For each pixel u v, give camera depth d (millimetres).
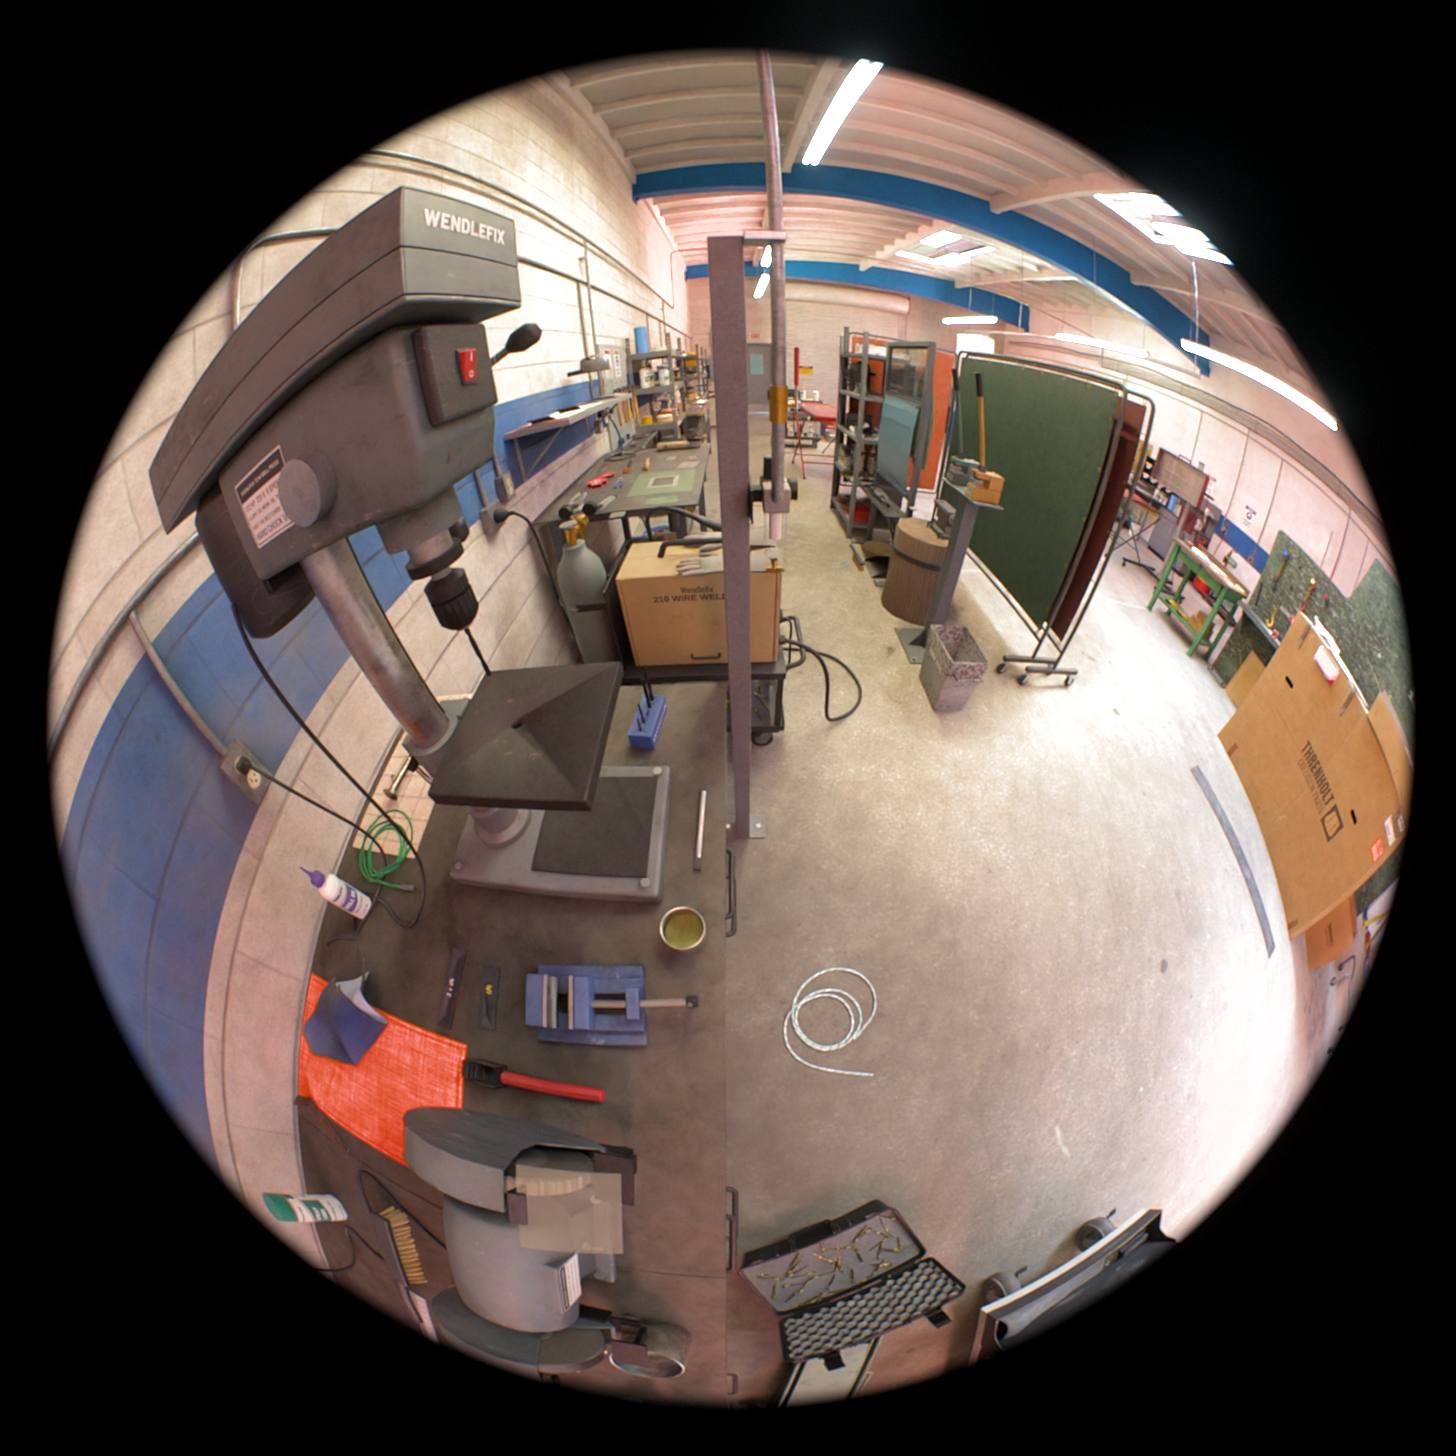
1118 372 3513
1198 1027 659
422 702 445
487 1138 243
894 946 1266
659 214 2538
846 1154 795
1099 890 1264
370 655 357
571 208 951
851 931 1318
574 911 617
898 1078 956
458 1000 496
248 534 177
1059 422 1339
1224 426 1749
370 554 745
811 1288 366
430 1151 169
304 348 77
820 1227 582
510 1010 498
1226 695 2012
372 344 113
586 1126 386
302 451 149
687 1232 270
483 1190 157
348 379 124
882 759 1797
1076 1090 746
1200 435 2386
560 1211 212
